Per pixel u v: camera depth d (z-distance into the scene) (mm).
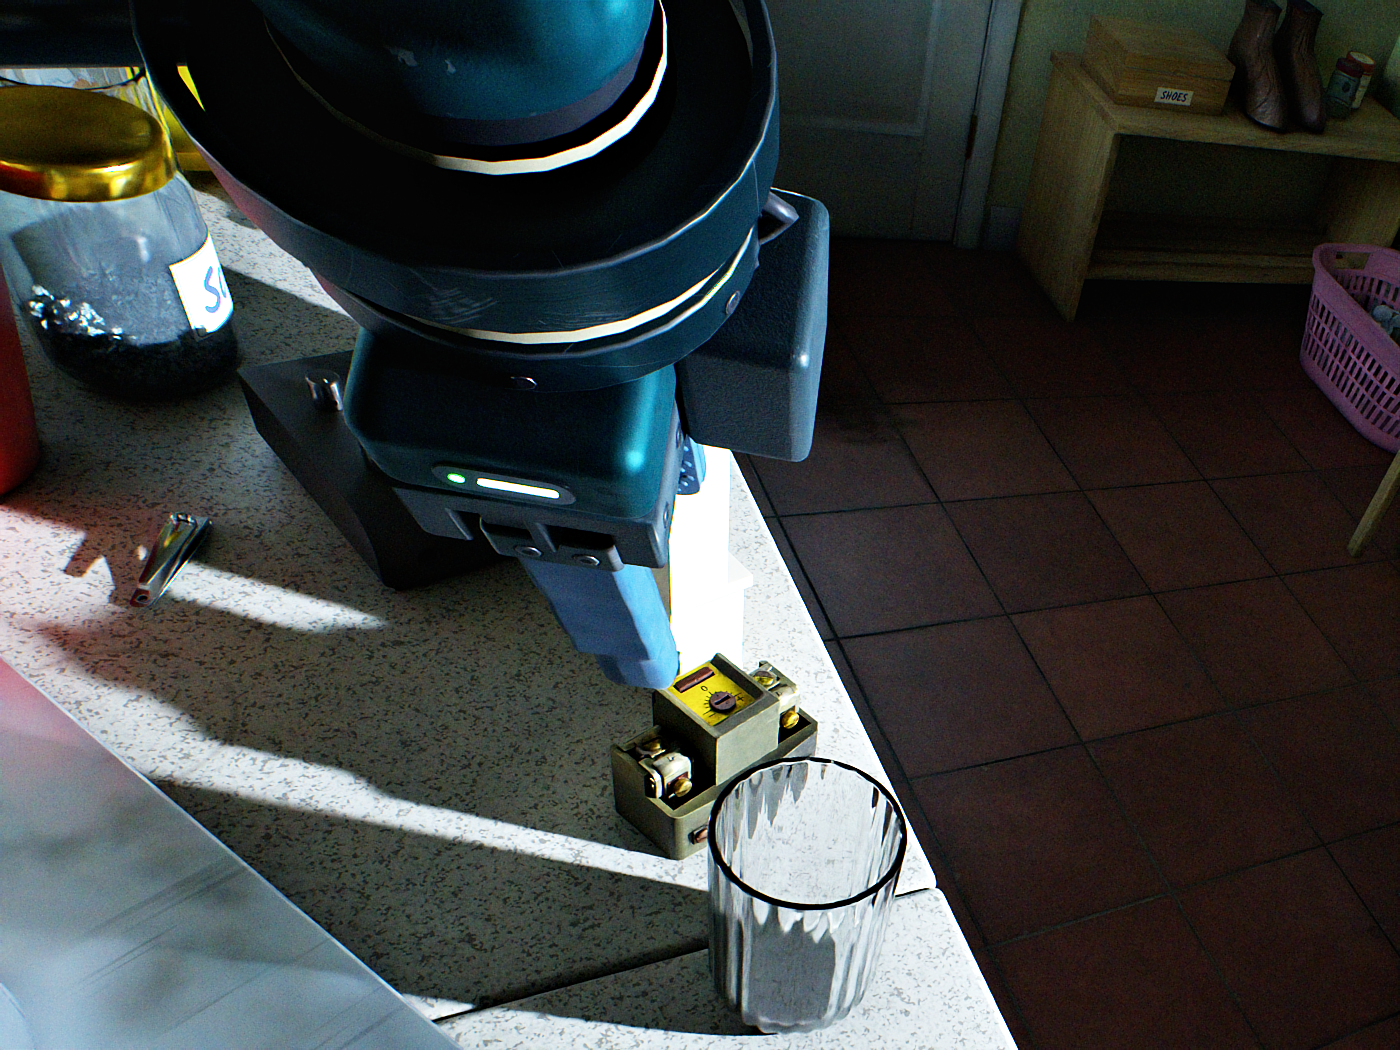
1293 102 2582
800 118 2334
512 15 116
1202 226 2914
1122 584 2111
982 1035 473
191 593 491
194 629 481
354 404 158
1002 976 1527
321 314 621
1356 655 2188
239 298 610
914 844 522
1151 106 2386
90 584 479
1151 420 2488
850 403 2206
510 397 163
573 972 439
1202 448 2479
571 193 171
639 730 515
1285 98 2495
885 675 1798
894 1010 468
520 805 475
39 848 400
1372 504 2312
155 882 404
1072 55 2447
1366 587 2338
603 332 156
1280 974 1666
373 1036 394
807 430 203
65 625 465
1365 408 2804
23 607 464
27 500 495
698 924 466
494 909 444
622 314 148
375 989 404
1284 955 1690
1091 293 2761
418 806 461
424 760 475
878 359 2325
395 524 500
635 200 145
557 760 493
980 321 2532
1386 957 1745
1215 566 2230
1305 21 2531
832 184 2461
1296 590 2260
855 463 2099
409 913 434
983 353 2455
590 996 434
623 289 143
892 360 2338
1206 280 2742
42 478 505
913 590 1936
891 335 2393
